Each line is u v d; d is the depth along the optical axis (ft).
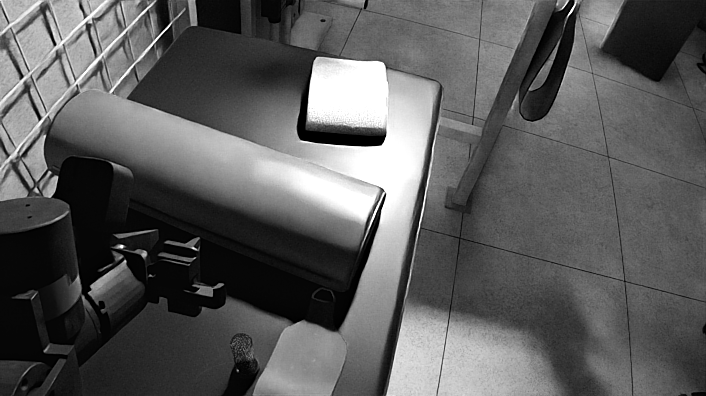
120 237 1.305
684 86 7.582
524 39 3.604
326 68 3.336
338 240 2.331
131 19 3.719
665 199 5.761
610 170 5.955
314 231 2.347
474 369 4.159
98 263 1.046
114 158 2.497
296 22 6.916
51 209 0.832
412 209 2.855
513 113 6.395
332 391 2.128
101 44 3.114
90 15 2.870
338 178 2.554
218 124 3.108
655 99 7.163
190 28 3.753
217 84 3.344
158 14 4.117
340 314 2.398
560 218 5.349
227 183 2.443
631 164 6.087
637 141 6.412
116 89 3.818
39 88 2.877
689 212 5.673
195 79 3.358
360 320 2.389
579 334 4.461
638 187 5.830
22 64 2.657
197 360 2.172
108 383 2.039
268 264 2.501
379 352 2.297
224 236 2.449
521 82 3.914
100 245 1.026
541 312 4.578
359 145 3.123
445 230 5.070
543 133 6.222
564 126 6.375
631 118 6.731
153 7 3.995
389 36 7.172
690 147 6.522
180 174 2.462
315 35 6.753
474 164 4.768
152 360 2.139
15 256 0.733
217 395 2.083
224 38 3.700
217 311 2.336
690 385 4.193
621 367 4.270
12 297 0.724
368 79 3.314
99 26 3.325
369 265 2.592
